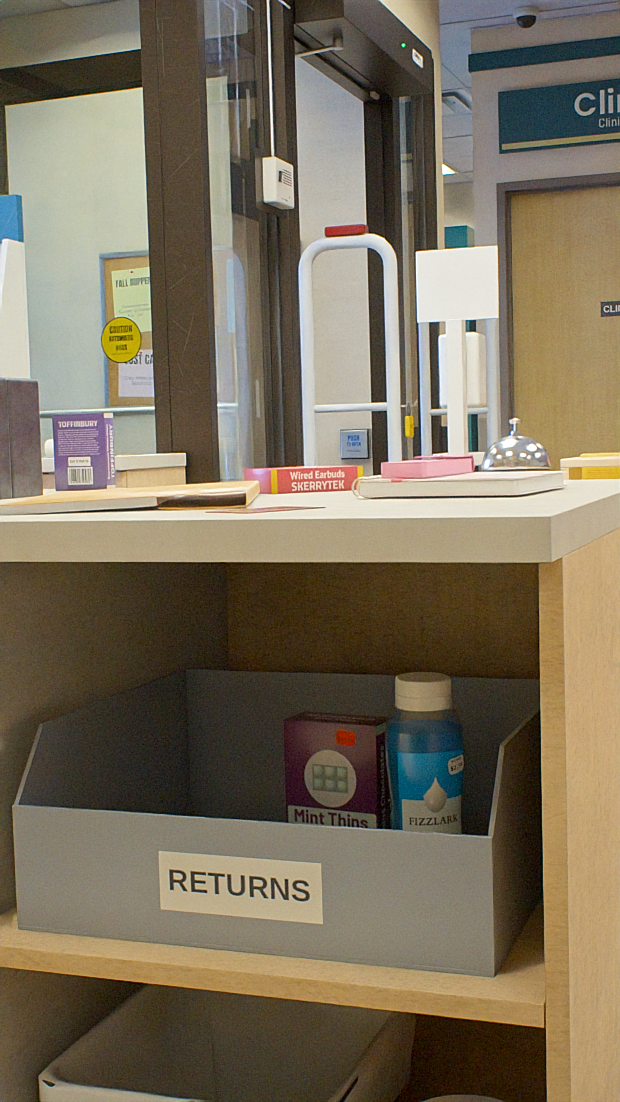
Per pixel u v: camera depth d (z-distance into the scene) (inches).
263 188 151.65
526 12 246.54
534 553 37.93
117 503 46.87
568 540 40.33
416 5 209.97
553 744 40.01
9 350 140.85
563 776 39.99
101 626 57.15
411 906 43.53
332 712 58.86
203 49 137.13
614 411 259.81
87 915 47.42
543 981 42.46
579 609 42.19
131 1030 55.73
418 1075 68.09
